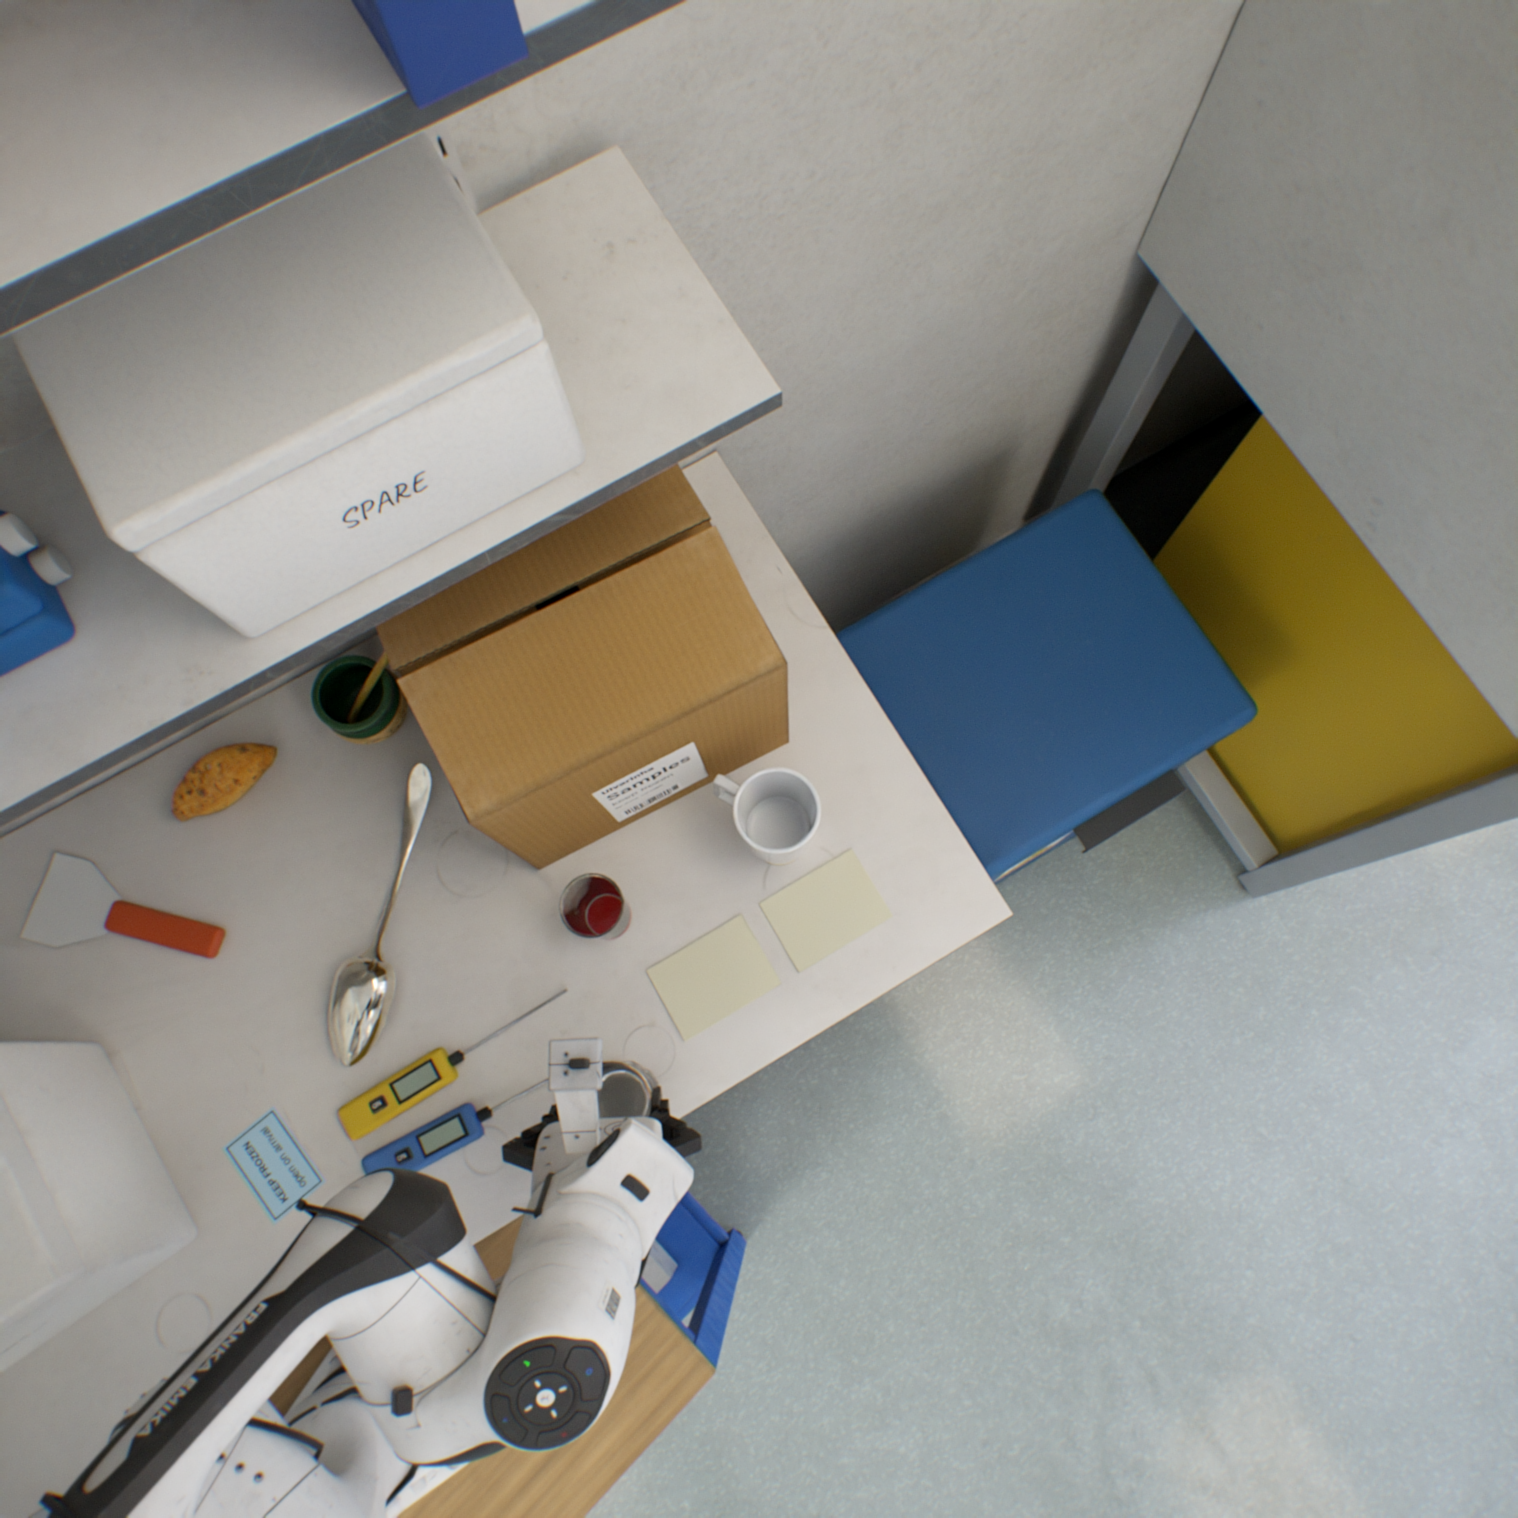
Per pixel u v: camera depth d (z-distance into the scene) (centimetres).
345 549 62.4
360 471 57.2
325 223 55.8
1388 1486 174.0
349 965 103.0
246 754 107.6
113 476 52.6
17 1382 98.4
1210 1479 174.6
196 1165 102.5
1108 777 140.5
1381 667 141.4
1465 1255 181.8
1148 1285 181.5
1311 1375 177.9
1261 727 175.3
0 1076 89.7
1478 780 131.0
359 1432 88.2
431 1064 102.5
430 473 60.5
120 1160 96.8
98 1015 105.9
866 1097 189.3
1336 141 98.2
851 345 115.4
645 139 76.8
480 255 55.2
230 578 59.2
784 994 105.3
